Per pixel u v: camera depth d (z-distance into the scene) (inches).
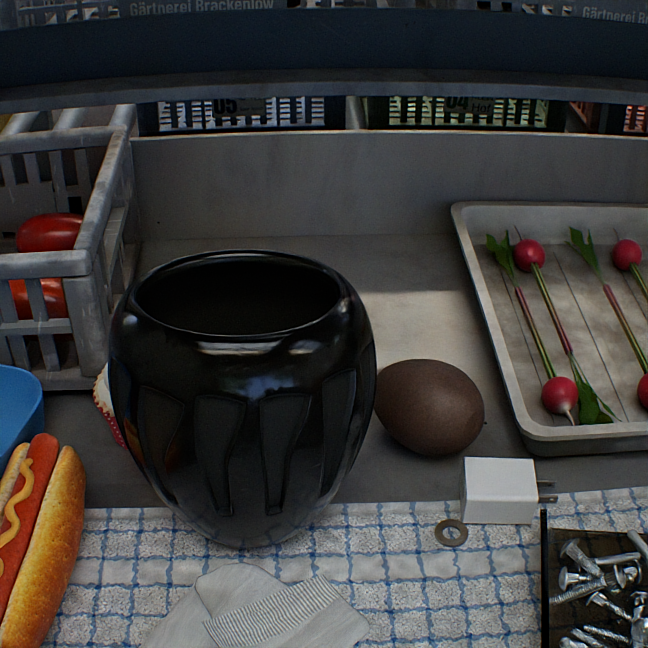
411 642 16.94
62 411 22.70
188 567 18.50
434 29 28.84
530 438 20.78
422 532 19.28
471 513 19.12
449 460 21.32
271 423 15.73
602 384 23.38
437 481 20.77
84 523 19.42
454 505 19.90
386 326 25.61
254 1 29.73
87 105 28.77
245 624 16.88
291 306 20.10
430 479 20.82
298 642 16.76
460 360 24.37
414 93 29.08
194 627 16.72
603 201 29.05
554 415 22.37
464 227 27.45
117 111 52.24
